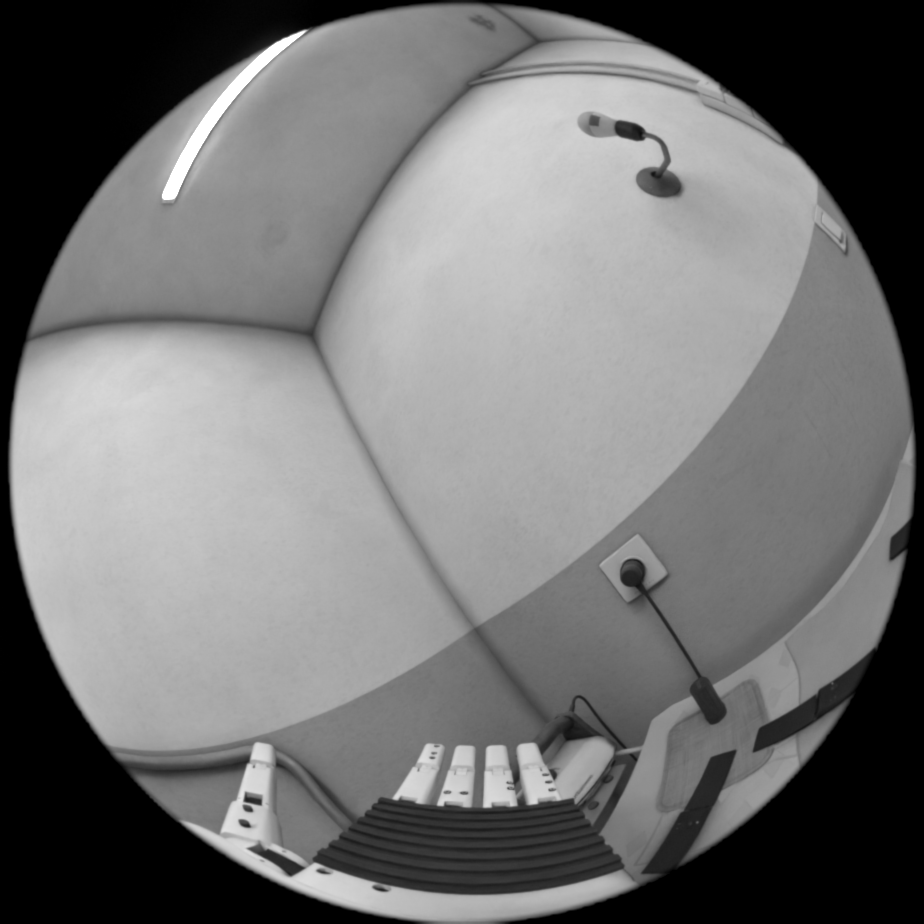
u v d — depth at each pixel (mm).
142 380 420
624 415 369
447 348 592
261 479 541
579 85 206
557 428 443
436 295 608
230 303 794
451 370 587
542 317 442
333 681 346
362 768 243
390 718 341
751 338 219
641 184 258
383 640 455
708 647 260
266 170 455
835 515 124
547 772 80
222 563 366
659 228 274
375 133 547
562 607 441
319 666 353
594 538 407
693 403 298
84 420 211
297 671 324
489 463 535
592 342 390
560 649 440
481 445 546
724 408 266
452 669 475
